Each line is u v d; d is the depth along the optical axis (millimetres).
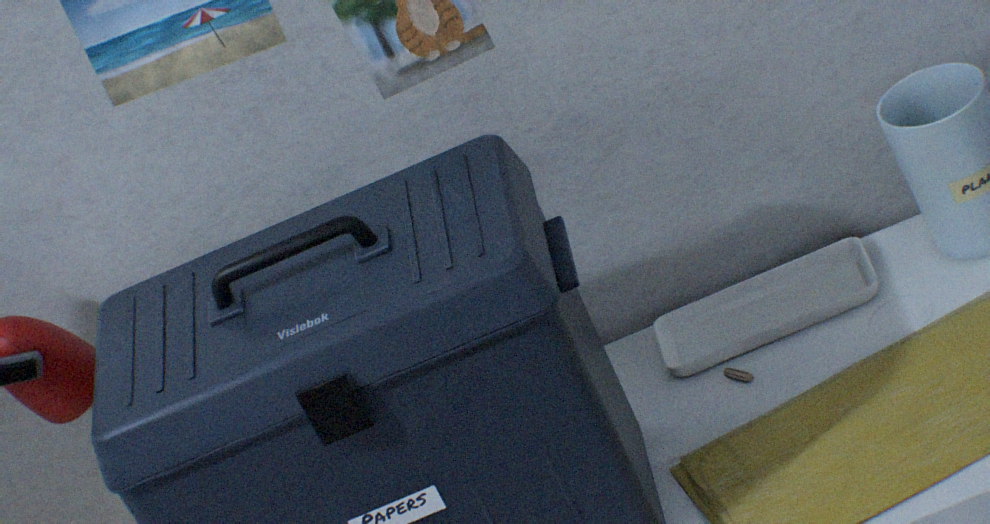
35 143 2263
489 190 2052
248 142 2282
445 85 2274
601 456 2043
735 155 2334
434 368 1986
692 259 2381
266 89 2259
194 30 2226
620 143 2318
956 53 2308
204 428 1991
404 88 2271
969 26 2297
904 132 2211
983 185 2232
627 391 2324
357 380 1981
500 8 2245
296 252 2044
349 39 2245
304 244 2040
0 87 2235
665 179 2339
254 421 1990
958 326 2196
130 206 2300
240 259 2048
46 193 2286
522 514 2062
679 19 2266
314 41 2243
